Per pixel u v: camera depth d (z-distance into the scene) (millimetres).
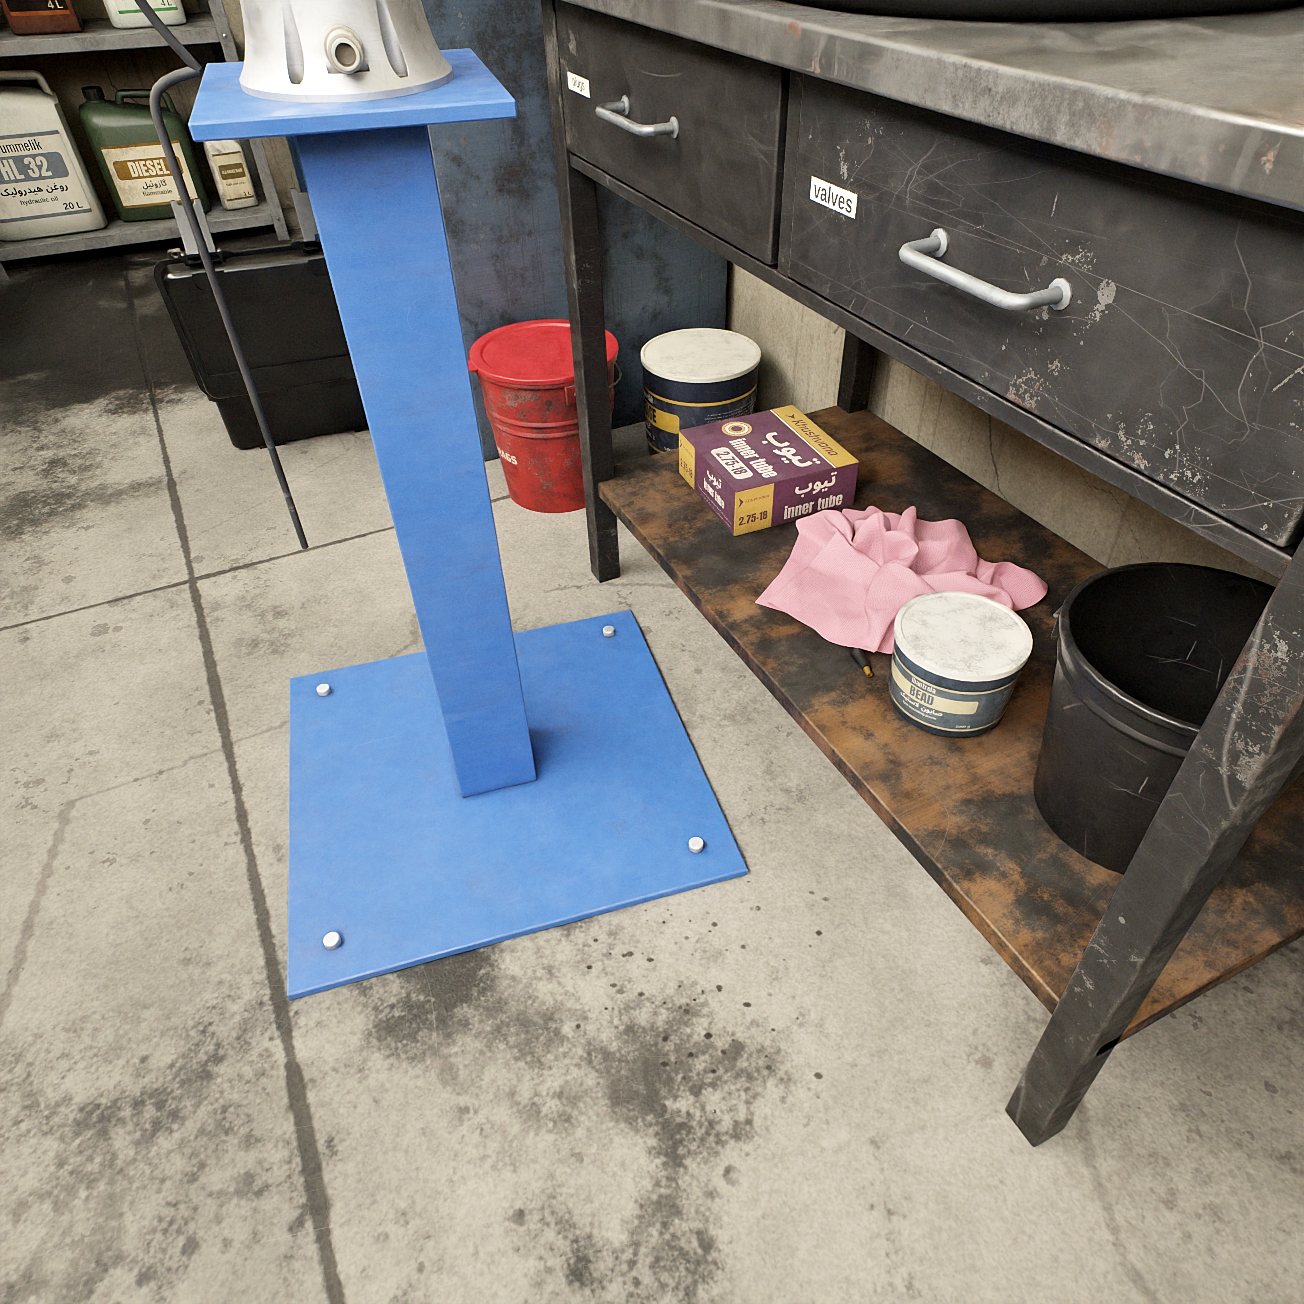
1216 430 497
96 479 1881
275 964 1057
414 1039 987
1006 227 578
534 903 1094
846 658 1134
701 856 1139
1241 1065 952
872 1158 890
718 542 1329
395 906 1096
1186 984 809
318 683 1392
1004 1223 849
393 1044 983
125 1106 945
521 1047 977
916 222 646
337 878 1128
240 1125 927
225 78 746
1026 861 906
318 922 1082
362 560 1652
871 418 1600
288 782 1262
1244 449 487
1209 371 490
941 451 1521
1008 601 1151
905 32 599
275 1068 968
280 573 1627
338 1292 821
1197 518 528
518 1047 977
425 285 800
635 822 1181
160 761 1297
